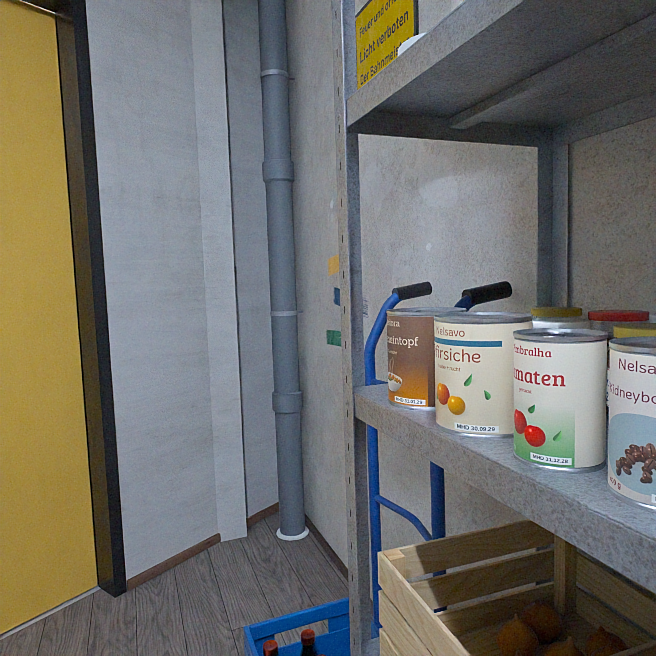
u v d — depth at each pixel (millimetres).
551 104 741
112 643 1604
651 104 702
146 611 1755
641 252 743
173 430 2016
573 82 656
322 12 1805
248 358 2316
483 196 1060
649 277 734
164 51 1934
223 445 2180
